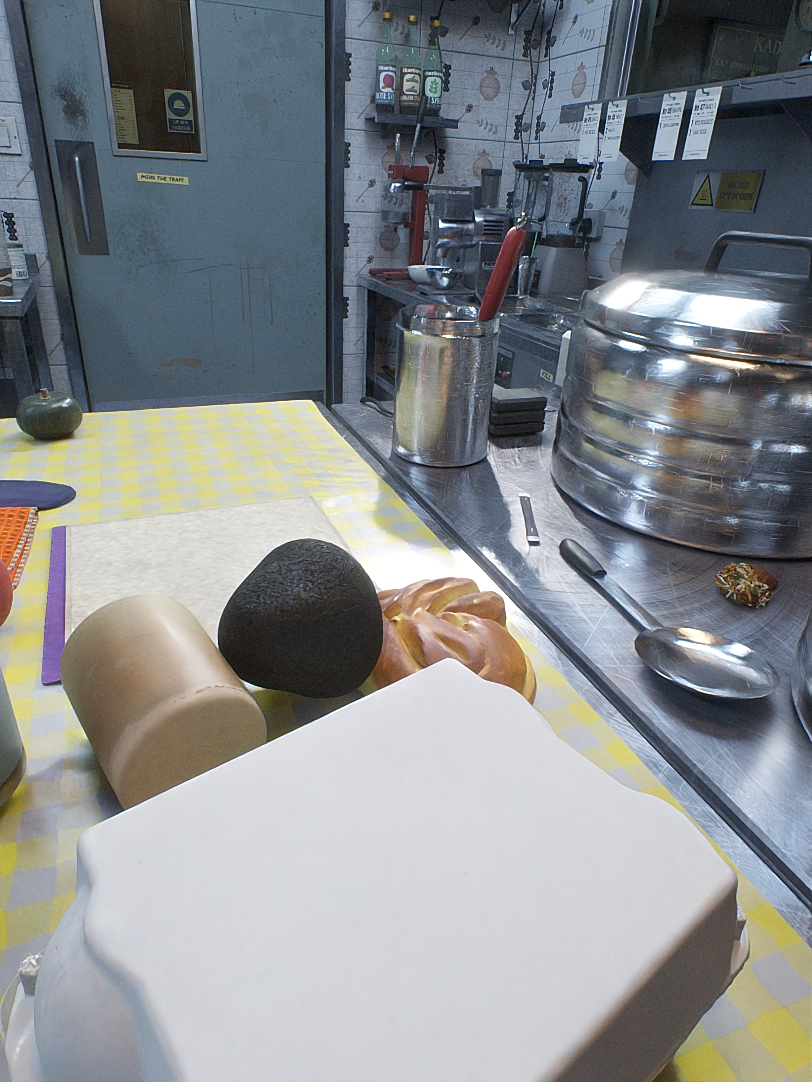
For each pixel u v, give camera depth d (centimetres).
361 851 21.3
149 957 18.1
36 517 63.5
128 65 375.8
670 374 59.4
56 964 19.0
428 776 24.2
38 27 208.5
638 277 68.1
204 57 226.6
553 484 78.0
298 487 73.5
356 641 38.3
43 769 37.3
